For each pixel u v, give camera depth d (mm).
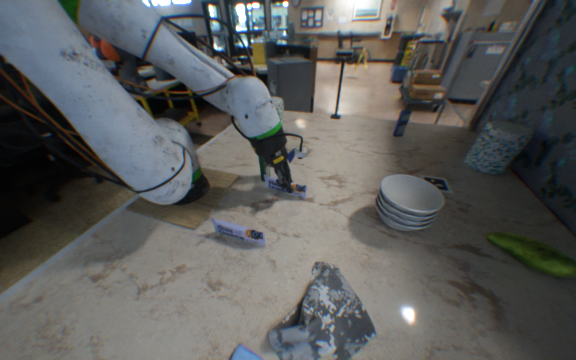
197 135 2900
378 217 611
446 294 435
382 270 480
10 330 402
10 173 2167
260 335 385
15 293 458
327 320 395
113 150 351
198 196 674
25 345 382
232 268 493
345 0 7029
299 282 463
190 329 396
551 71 701
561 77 664
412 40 5107
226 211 646
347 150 937
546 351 357
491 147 724
